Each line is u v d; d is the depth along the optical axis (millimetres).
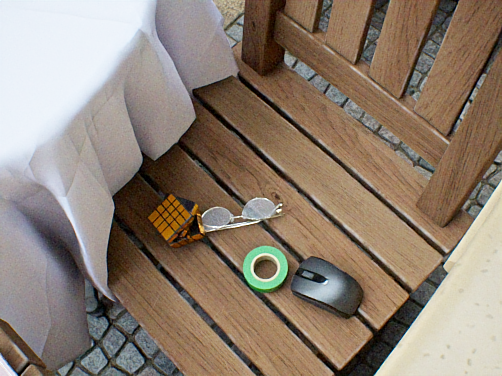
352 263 801
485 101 620
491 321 197
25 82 602
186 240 810
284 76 945
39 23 641
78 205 652
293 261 808
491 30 579
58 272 797
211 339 768
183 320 782
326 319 769
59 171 605
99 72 596
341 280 753
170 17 794
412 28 665
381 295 778
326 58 817
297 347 756
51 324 799
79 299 929
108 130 677
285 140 892
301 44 842
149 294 801
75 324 879
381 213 830
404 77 725
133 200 867
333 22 767
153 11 654
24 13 650
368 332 757
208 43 875
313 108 915
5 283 680
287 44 868
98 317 1237
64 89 590
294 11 816
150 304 795
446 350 195
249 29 894
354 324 764
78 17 638
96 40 617
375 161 867
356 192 847
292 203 847
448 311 203
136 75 676
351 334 758
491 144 649
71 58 610
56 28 634
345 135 890
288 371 743
